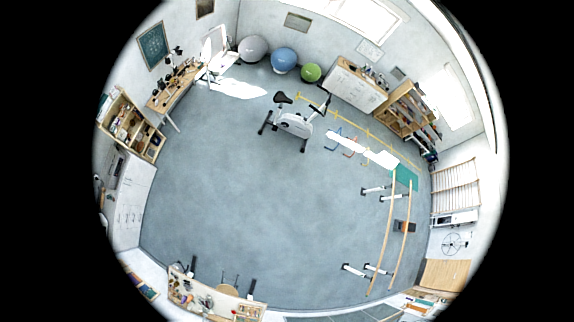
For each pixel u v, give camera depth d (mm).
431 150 3950
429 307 918
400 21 1414
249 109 2617
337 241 2357
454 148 3366
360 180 2927
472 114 1902
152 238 1252
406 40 1719
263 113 2685
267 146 2510
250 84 2807
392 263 2549
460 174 2798
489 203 1279
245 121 2517
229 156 2241
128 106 766
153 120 1591
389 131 3880
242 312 895
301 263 2040
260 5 1859
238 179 2182
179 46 1253
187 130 2088
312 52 2949
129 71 598
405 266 2642
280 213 2229
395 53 2150
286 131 2653
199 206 1828
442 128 3162
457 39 554
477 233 1351
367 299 2038
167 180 1719
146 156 1557
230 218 1950
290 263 1989
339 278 2105
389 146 3646
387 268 2463
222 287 1170
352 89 3106
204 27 1519
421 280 2353
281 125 2410
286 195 2354
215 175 2071
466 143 2771
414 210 3331
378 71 2797
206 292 882
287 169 2499
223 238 1803
